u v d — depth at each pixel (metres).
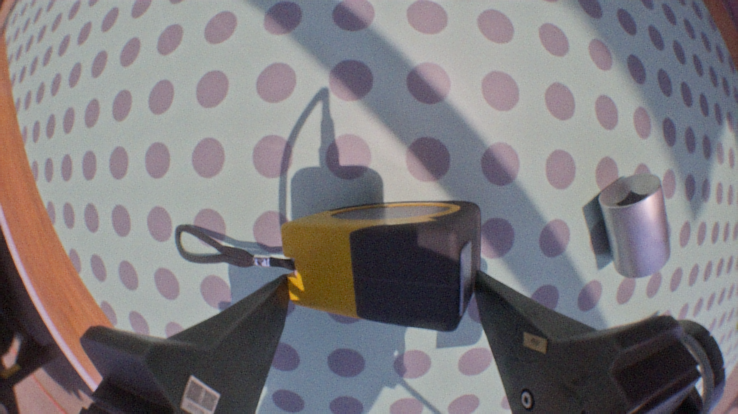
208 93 0.159
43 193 0.173
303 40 0.153
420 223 0.097
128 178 0.167
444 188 0.161
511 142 0.157
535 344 0.072
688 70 0.138
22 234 0.185
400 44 0.152
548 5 0.143
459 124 0.157
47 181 0.171
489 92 0.154
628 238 0.127
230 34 0.153
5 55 0.155
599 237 0.162
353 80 0.156
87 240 0.175
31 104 0.162
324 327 0.174
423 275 0.093
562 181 0.158
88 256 0.177
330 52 0.154
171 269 0.174
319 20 0.151
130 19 0.151
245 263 0.135
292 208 0.166
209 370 0.066
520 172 0.159
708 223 0.155
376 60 0.154
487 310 0.105
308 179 0.163
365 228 0.101
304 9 0.151
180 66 0.156
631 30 0.140
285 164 0.163
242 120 0.160
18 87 0.159
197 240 0.170
